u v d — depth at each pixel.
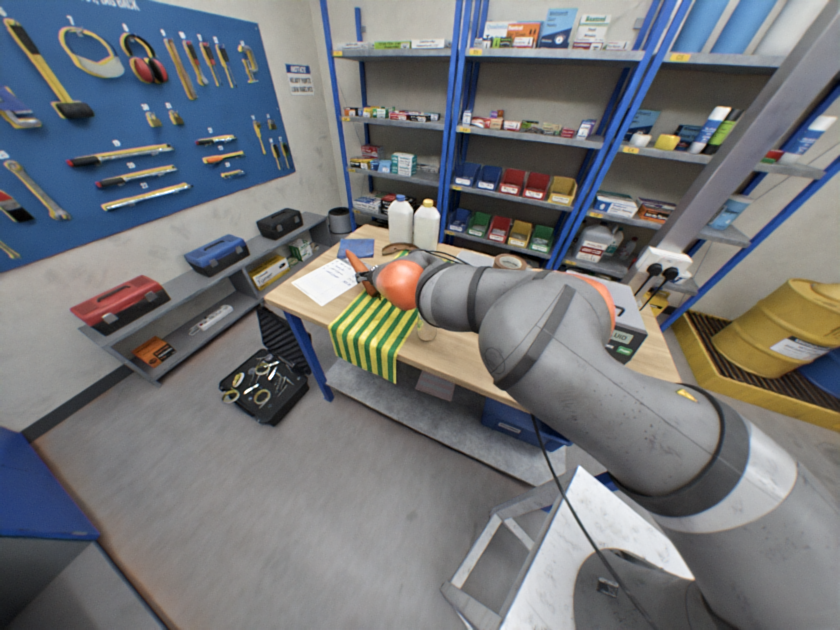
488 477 1.235
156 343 1.546
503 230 2.184
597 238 1.736
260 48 1.679
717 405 0.212
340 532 1.058
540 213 2.162
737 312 1.949
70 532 0.854
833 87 1.158
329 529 1.064
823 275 1.591
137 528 1.030
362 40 1.907
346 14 1.848
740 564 0.175
